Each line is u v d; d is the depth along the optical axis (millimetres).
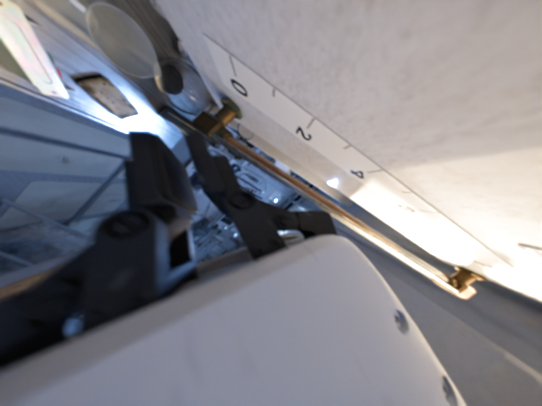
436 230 135
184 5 66
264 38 58
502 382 181
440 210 101
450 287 184
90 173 1050
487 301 221
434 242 174
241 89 102
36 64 184
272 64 68
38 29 196
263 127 147
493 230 88
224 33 67
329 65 54
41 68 189
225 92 123
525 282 129
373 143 78
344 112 70
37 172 820
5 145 658
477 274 189
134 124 387
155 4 240
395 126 61
